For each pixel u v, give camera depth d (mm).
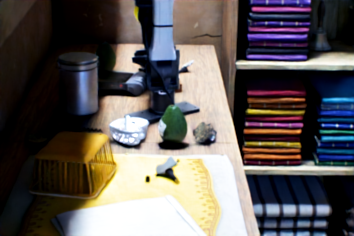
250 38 2402
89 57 1985
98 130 1892
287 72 2664
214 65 2451
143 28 2148
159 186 1565
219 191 1559
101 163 1553
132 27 2708
